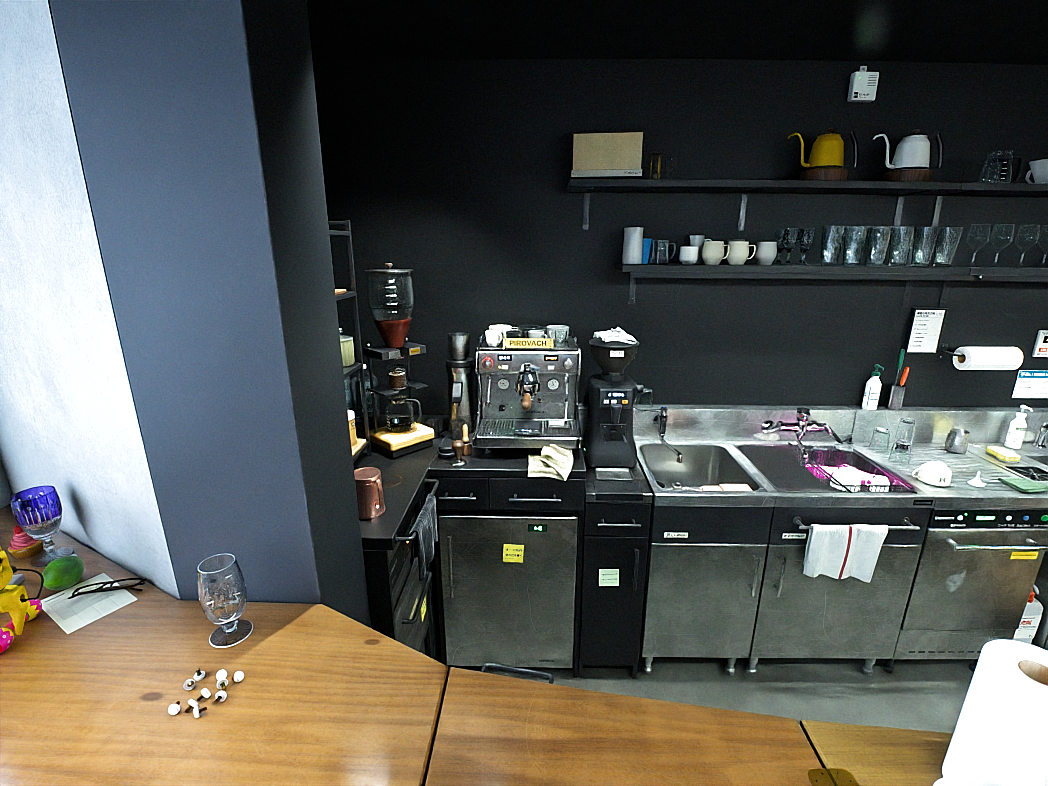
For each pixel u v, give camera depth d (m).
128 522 1.126
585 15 1.558
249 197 0.857
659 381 2.282
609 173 1.859
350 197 2.086
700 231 2.096
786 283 2.148
